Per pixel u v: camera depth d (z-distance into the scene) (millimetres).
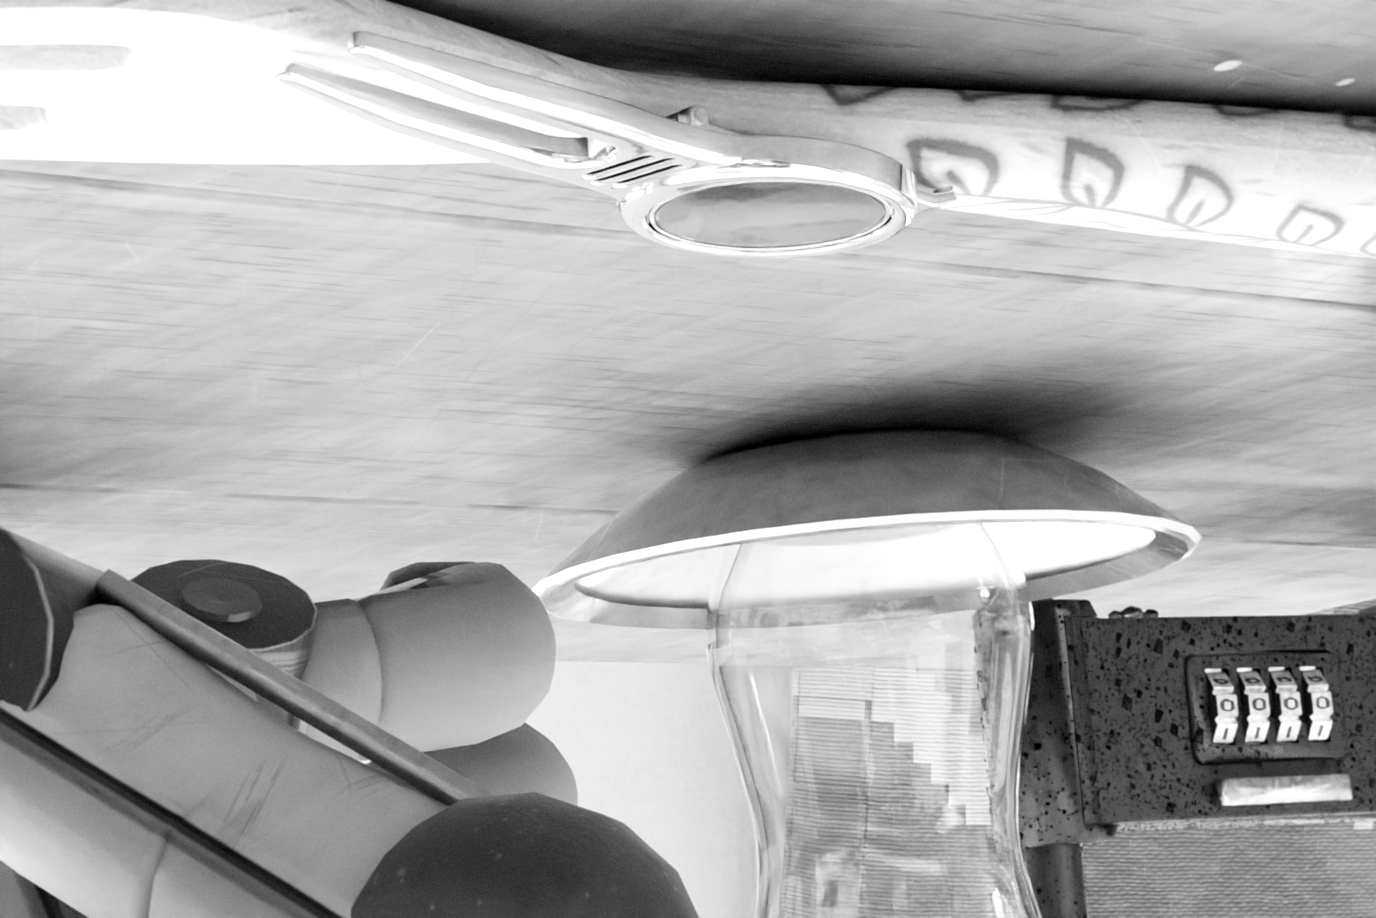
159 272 491
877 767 2220
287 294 508
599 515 700
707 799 2291
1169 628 790
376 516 681
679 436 630
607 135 390
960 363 589
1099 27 416
